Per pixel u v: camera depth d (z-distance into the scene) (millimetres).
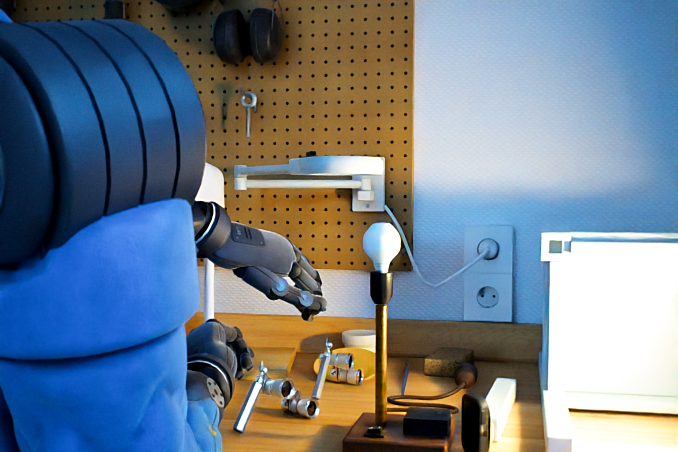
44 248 330
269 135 1532
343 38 1492
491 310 1451
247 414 1024
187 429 418
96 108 323
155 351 369
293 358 1440
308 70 1509
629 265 1122
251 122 1538
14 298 332
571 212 1447
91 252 331
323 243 1520
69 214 318
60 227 321
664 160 1410
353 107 1495
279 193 1533
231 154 1550
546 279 1147
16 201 316
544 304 1150
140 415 375
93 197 324
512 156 1464
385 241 943
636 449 957
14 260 334
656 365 1121
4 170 313
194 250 386
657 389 1123
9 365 357
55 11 1612
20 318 334
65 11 1607
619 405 1096
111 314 341
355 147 1498
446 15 1476
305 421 1074
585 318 1138
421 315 1515
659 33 1401
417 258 1510
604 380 1137
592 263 1132
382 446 917
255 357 1401
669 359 1117
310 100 1511
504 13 1454
